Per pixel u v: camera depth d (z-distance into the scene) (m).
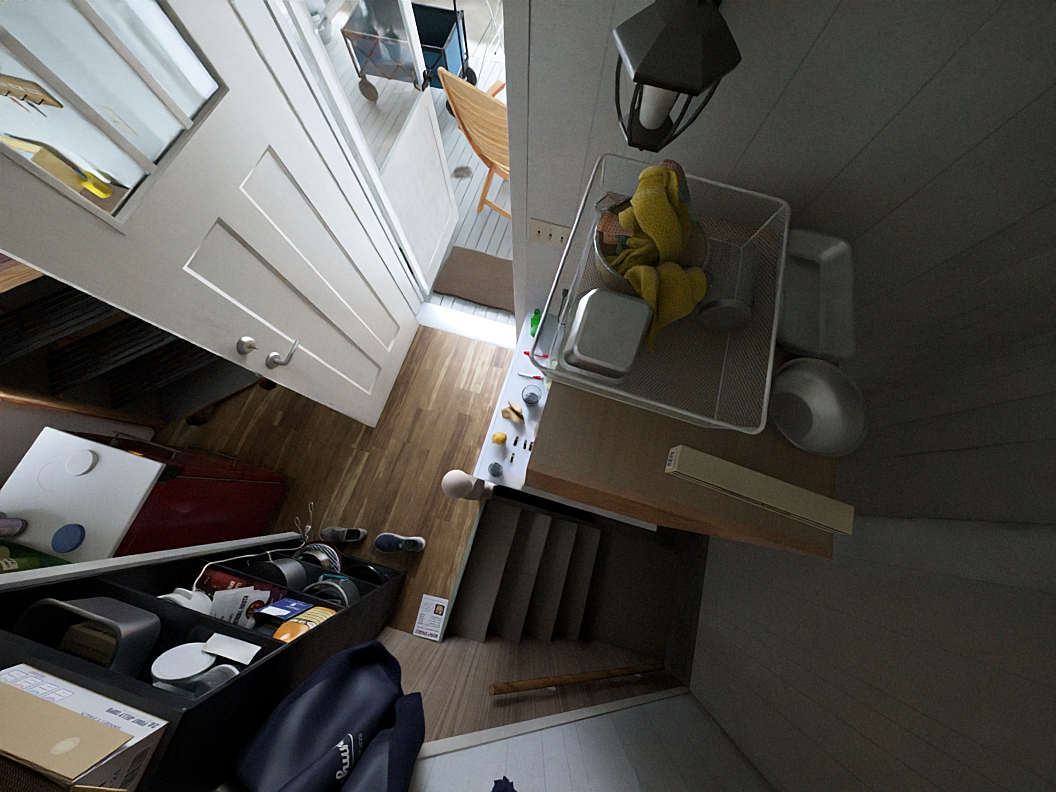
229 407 2.333
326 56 1.227
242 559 1.660
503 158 2.225
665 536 3.248
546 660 2.175
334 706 1.038
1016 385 1.131
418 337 2.521
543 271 1.533
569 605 2.723
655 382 0.740
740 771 1.619
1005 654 0.987
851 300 0.739
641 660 2.668
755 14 0.640
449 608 2.028
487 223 2.831
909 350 1.343
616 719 1.747
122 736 0.623
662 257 0.642
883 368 1.489
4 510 1.326
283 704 0.991
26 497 1.341
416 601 2.034
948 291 1.058
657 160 0.941
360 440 2.295
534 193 1.158
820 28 0.633
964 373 1.288
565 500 1.581
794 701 1.586
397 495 2.202
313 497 2.184
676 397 0.729
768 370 0.625
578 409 0.718
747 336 0.778
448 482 1.161
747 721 1.813
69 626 0.994
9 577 0.925
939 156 0.757
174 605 1.056
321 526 2.136
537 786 1.185
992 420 1.167
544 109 0.901
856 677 1.359
